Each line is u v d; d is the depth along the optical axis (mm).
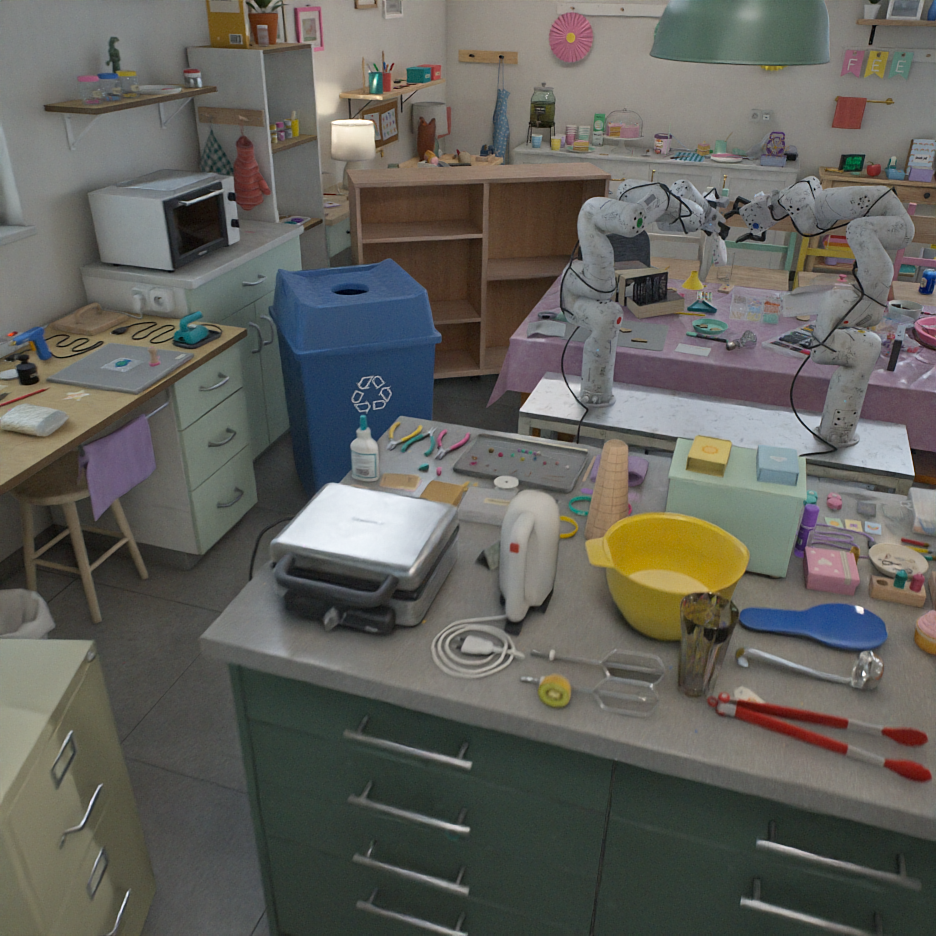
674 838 1263
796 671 1272
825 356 2318
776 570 1470
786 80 5472
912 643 1345
